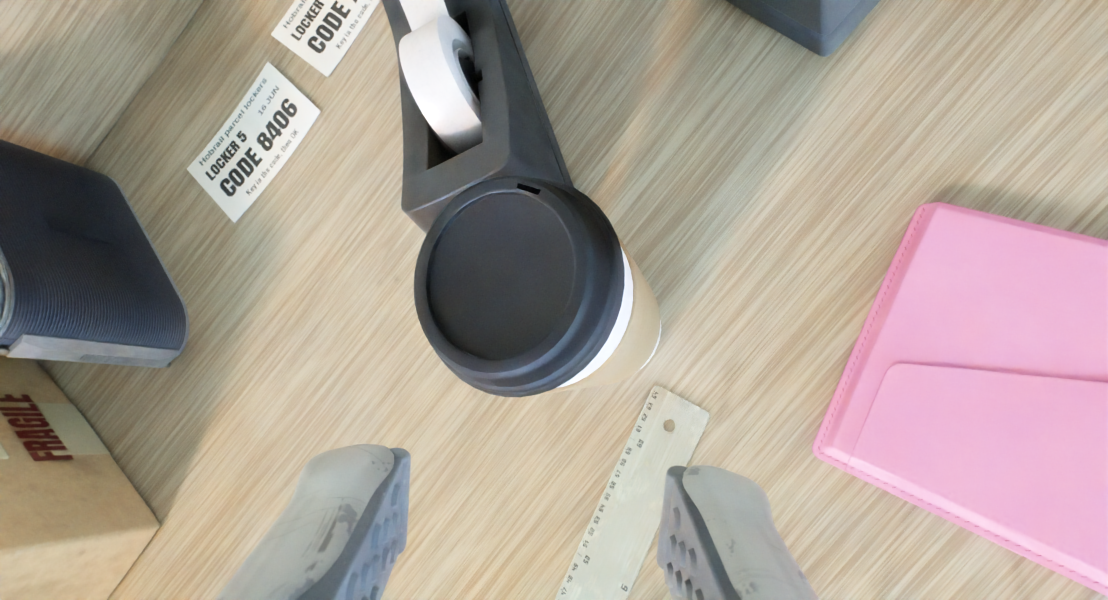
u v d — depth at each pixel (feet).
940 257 0.753
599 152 0.975
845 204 0.826
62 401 1.275
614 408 0.887
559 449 0.906
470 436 0.964
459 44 0.951
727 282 0.861
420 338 1.033
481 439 0.956
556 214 0.574
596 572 0.850
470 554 0.927
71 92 1.335
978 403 0.711
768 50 0.905
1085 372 0.688
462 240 0.620
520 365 0.567
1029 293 0.717
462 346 0.601
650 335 0.768
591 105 0.996
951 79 0.811
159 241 1.306
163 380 1.226
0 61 1.240
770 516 0.284
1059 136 0.759
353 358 1.076
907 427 0.730
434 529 0.956
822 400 0.791
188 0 1.370
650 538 0.832
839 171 0.836
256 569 0.228
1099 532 0.660
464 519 0.941
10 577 0.985
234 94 1.309
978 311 0.730
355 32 1.216
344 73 1.210
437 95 0.869
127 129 1.406
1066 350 0.697
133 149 1.387
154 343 1.174
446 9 0.941
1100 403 0.677
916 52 0.832
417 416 1.006
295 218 1.187
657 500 0.838
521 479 0.919
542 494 0.903
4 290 0.998
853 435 0.750
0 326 0.987
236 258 1.222
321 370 1.096
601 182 0.963
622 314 0.618
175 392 1.208
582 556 0.861
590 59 1.013
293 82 1.255
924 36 0.832
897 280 0.773
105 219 1.261
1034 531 0.676
